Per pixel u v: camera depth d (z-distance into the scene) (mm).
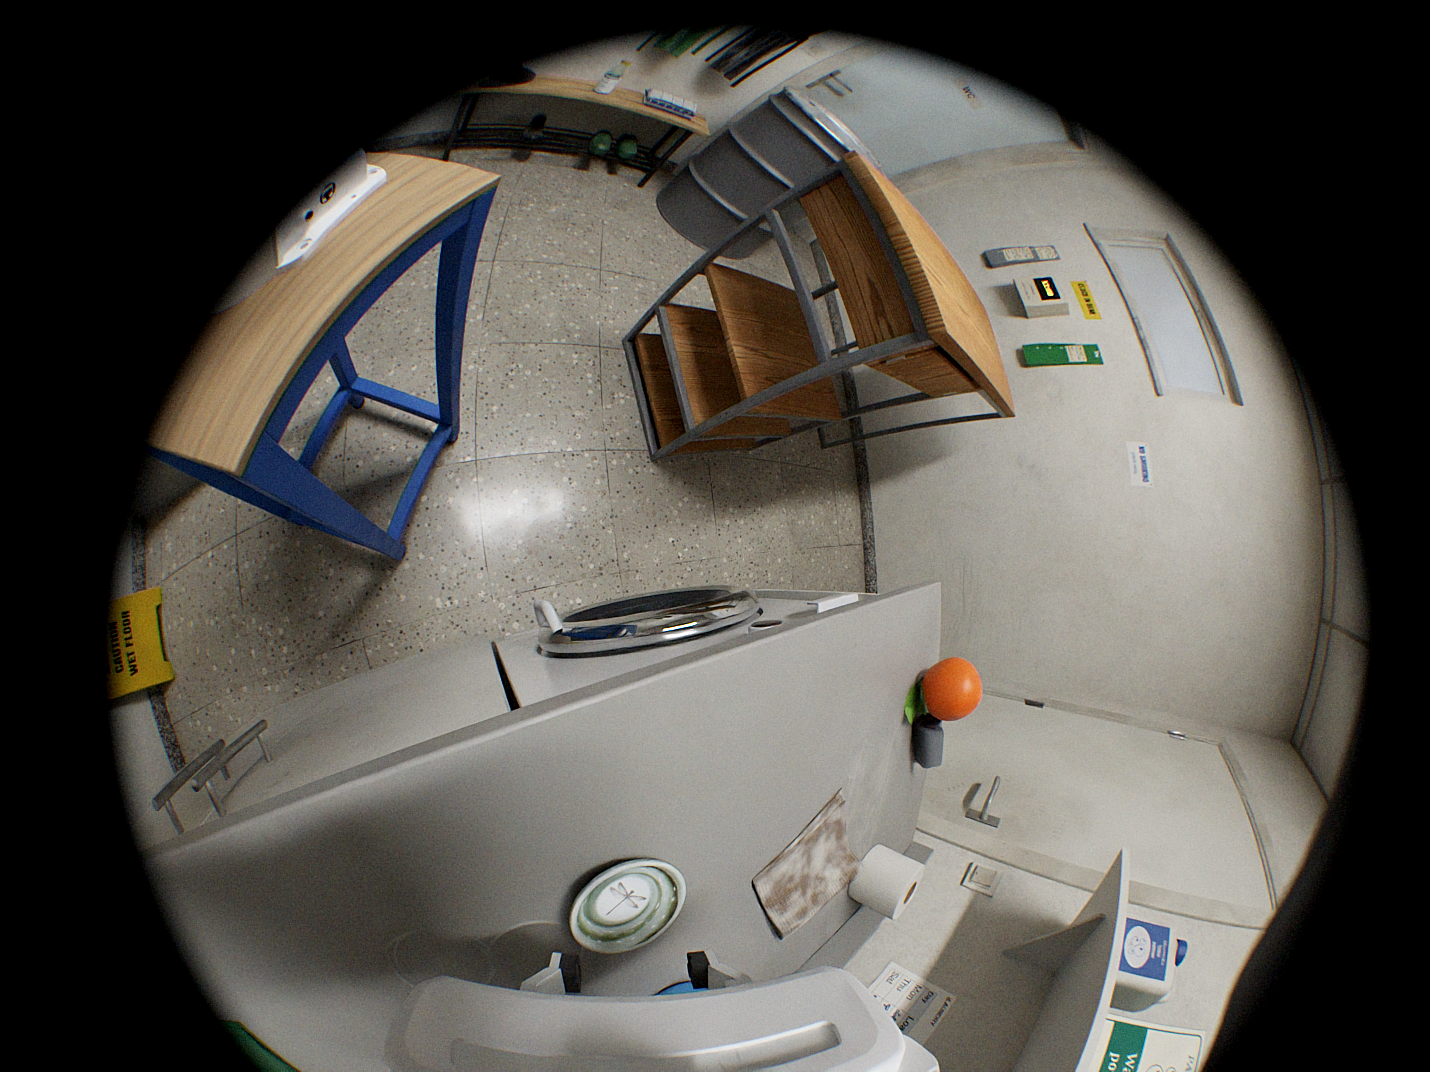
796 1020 94
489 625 850
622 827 228
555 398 822
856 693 403
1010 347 943
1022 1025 251
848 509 1851
